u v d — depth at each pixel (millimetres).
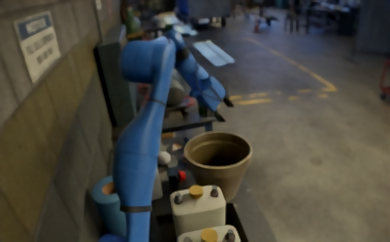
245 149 1012
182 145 1391
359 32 4408
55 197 644
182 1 8335
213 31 7867
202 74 836
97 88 1376
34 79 573
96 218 993
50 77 699
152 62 489
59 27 794
